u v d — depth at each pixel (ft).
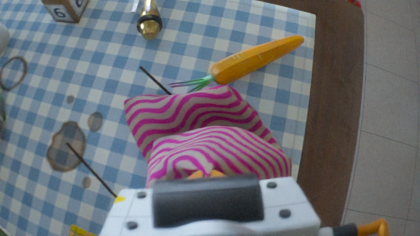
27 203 1.094
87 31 1.373
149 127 1.173
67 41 1.359
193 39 1.334
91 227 1.066
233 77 1.192
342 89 1.237
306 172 1.123
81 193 1.113
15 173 1.139
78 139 1.190
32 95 1.267
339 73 1.264
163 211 0.419
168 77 1.273
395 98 3.807
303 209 0.429
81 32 1.373
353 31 1.341
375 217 3.258
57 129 1.207
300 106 1.215
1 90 1.284
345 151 1.145
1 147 1.181
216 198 0.426
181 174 0.838
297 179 1.116
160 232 0.406
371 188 3.395
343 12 1.381
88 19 1.398
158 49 1.321
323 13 1.378
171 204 0.423
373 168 3.484
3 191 1.109
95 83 1.275
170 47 1.323
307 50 1.304
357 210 3.312
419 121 3.671
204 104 1.098
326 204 1.076
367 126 3.682
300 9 1.385
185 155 0.792
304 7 1.390
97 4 1.430
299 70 1.271
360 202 3.344
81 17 1.400
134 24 1.373
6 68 1.327
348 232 0.422
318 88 1.241
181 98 1.109
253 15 1.373
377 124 3.686
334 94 1.230
